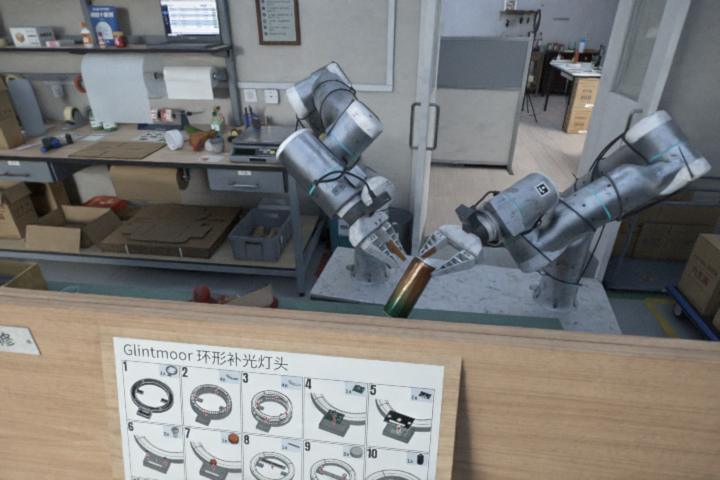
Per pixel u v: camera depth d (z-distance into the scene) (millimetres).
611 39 2586
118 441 588
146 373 562
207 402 560
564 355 492
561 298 1526
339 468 557
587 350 489
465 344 501
